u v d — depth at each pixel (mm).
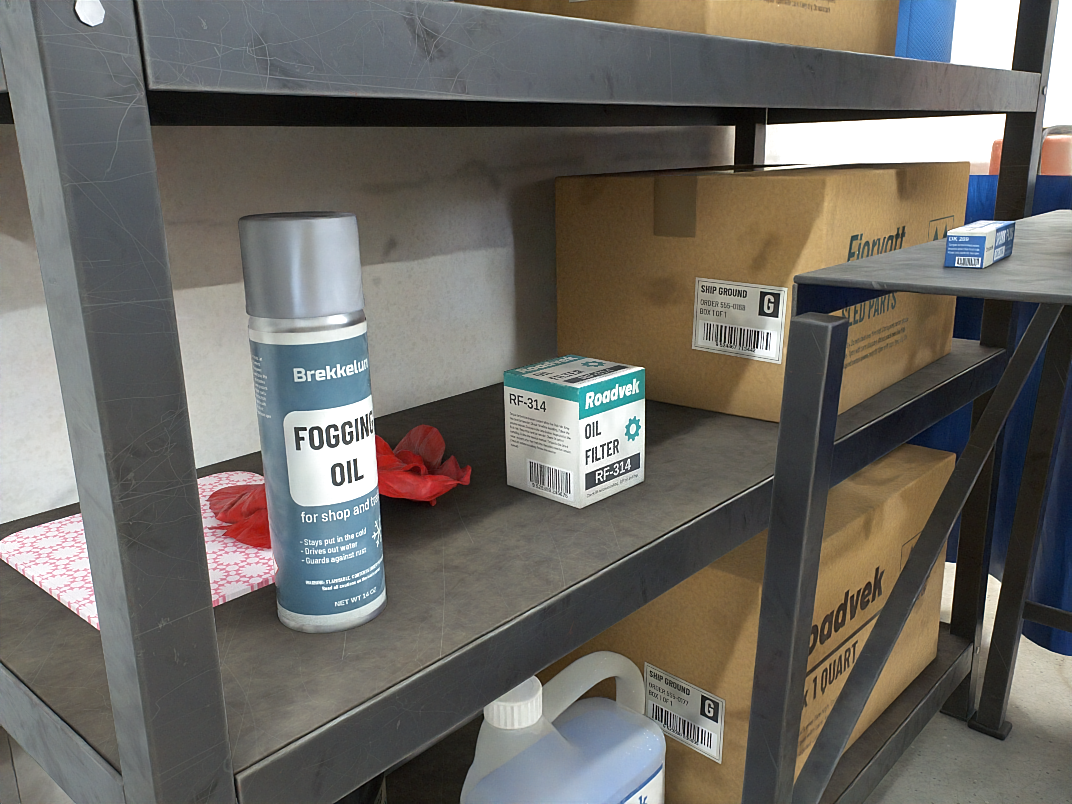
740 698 912
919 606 1206
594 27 516
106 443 350
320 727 455
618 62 537
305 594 535
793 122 1378
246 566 621
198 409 842
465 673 524
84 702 480
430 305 1030
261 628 548
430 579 604
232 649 526
